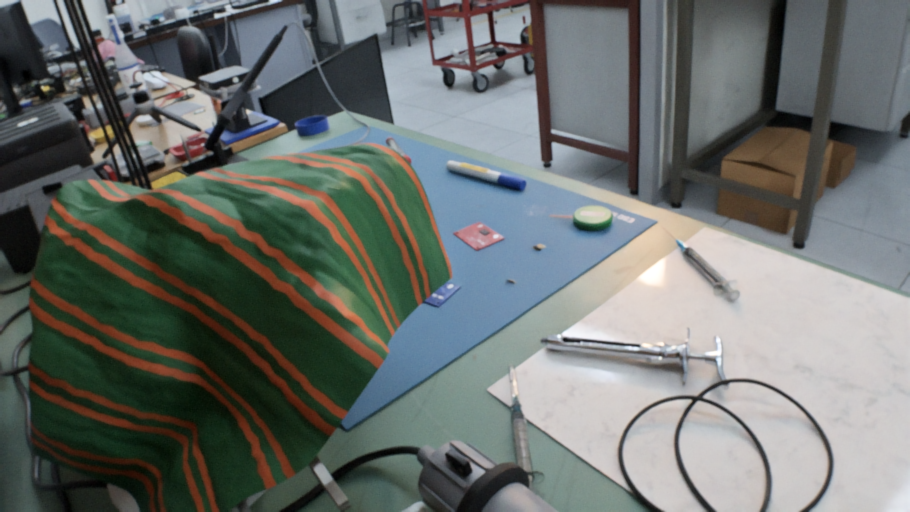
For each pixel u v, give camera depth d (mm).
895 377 392
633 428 398
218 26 3337
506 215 684
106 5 4084
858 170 2199
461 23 5946
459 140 3047
